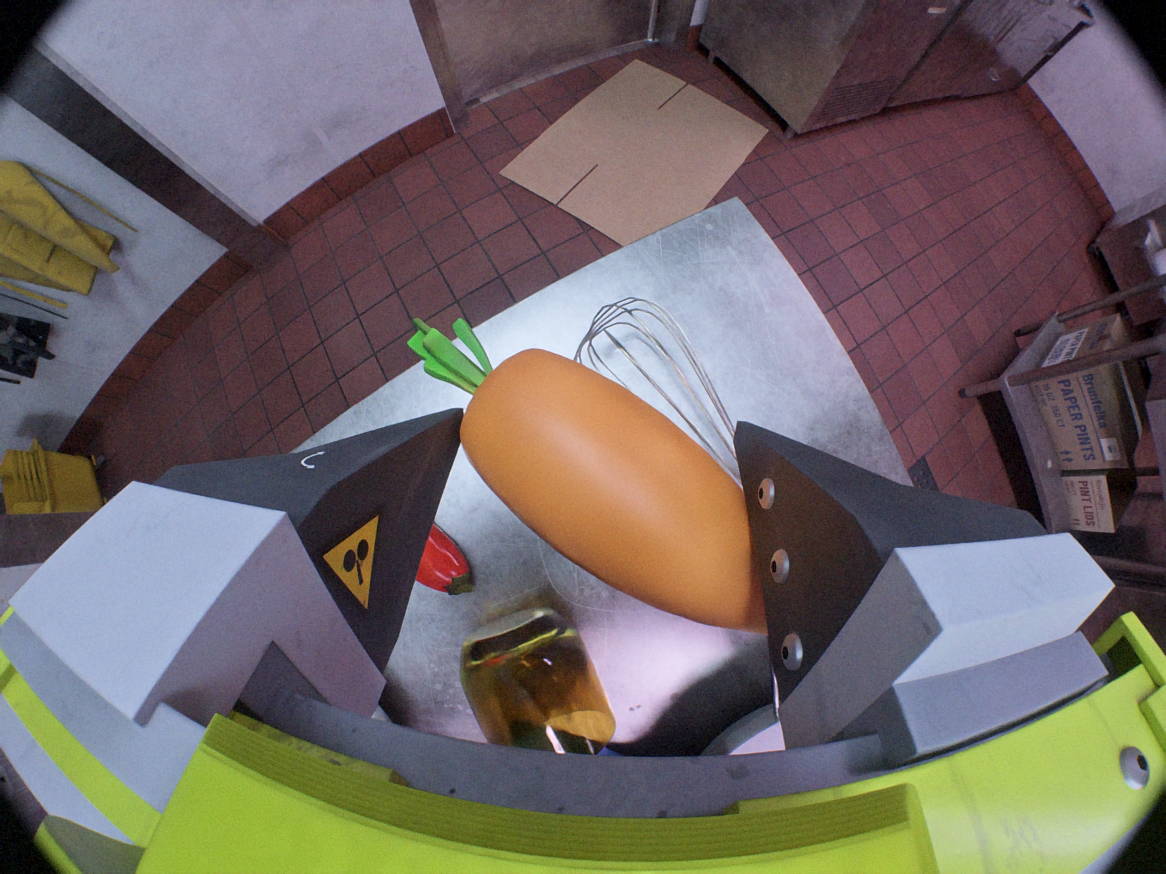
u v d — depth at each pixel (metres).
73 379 0.907
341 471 0.054
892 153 1.305
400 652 0.261
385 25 0.741
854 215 1.268
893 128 1.322
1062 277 1.276
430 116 1.146
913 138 1.320
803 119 1.136
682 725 0.257
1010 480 1.183
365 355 1.214
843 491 0.052
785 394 0.277
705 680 0.260
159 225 0.806
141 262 0.849
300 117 0.861
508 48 1.105
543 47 1.164
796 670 0.053
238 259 1.163
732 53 1.168
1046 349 0.975
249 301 1.234
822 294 1.237
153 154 0.573
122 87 0.400
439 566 0.245
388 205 1.262
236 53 0.556
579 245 1.245
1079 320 1.256
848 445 0.274
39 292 0.576
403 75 0.937
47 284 0.587
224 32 0.484
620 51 1.335
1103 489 0.748
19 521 0.180
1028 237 1.290
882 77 0.964
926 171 1.303
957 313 1.240
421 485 0.077
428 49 0.889
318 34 0.655
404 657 0.261
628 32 1.230
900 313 1.235
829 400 0.277
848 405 0.277
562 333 0.280
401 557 0.069
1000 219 1.292
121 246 0.743
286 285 1.239
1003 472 1.185
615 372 0.278
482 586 0.266
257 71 0.641
